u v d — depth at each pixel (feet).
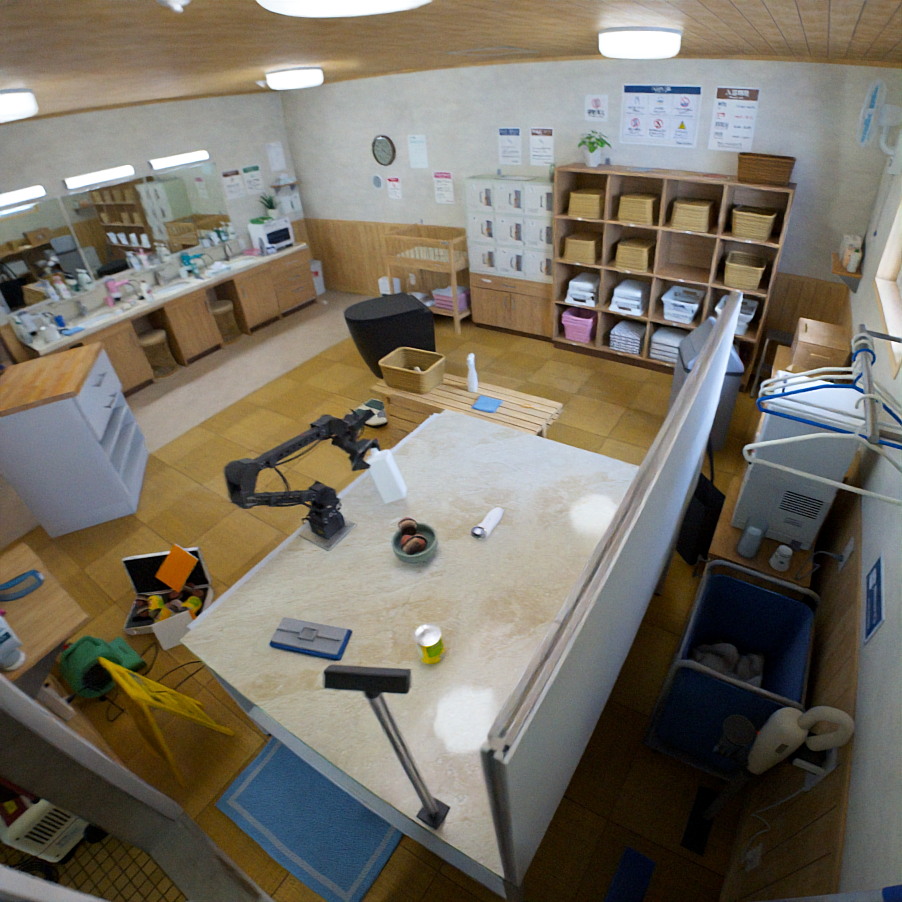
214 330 15.920
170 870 4.930
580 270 14.889
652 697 6.699
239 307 16.701
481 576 5.564
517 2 4.971
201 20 4.331
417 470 7.085
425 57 10.599
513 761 1.637
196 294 14.962
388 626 5.059
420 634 4.609
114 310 13.399
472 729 4.192
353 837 5.331
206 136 14.857
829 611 5.191
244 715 6.541
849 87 9.194
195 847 5.152
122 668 5.400
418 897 4.859
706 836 5.160
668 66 10.700
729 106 10.560
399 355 11.350
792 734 3.483
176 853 5.081
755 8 4.901
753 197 11.414
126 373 13.718
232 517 9.808
